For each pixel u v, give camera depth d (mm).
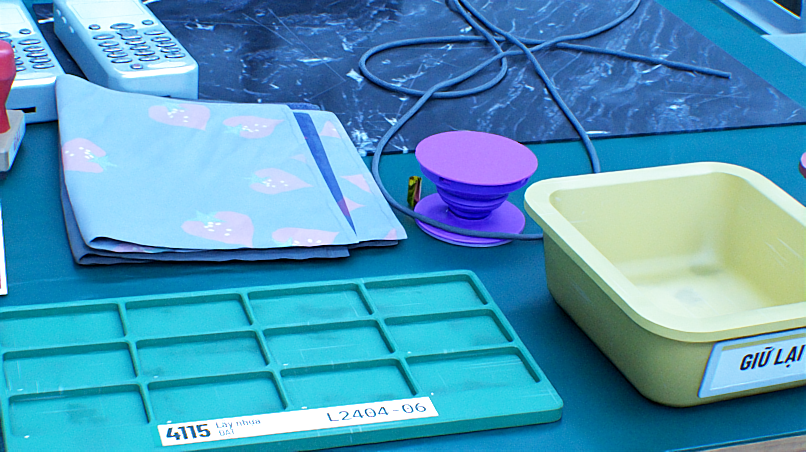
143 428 508
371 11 914
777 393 572
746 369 550
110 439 501
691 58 887
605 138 775
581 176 626
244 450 507
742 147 780
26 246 627
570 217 620
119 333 567
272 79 805
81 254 610
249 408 531
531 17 928
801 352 557
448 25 903
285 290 601
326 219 648
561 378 570
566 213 618
